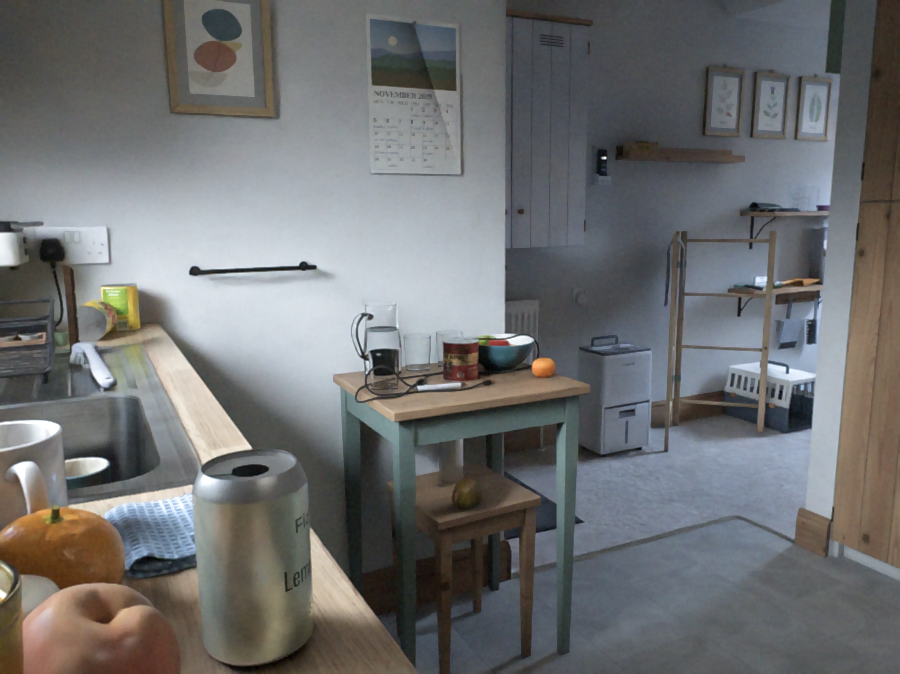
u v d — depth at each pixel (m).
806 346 4.454
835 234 2.350
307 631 0.440
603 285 3.692
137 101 1.674
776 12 3.715
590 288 3.658
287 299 1.900
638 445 3.553
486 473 2.026
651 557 2.485
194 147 1.743
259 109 1.779
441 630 1.788
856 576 2.344
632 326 3.817
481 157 2.087
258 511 0.405
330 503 2.042
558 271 3.556
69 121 1.620
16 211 1.602
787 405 3.783
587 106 3.485
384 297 2.020
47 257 1.613
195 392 1.078
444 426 1.674
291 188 1.860
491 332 2.191
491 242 2.144
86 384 1.152
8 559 0.441
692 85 3.750
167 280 1.762
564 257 3.559
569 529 1.886
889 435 2.249
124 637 0.344
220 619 0.416
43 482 0.518
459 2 1.985
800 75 4.081
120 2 1.629
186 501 0.647
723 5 3.760
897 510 2.247
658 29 3.601
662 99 3.678
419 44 1.947
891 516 2.267
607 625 2.083
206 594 0.420
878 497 2.298
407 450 1.636
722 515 2.817
